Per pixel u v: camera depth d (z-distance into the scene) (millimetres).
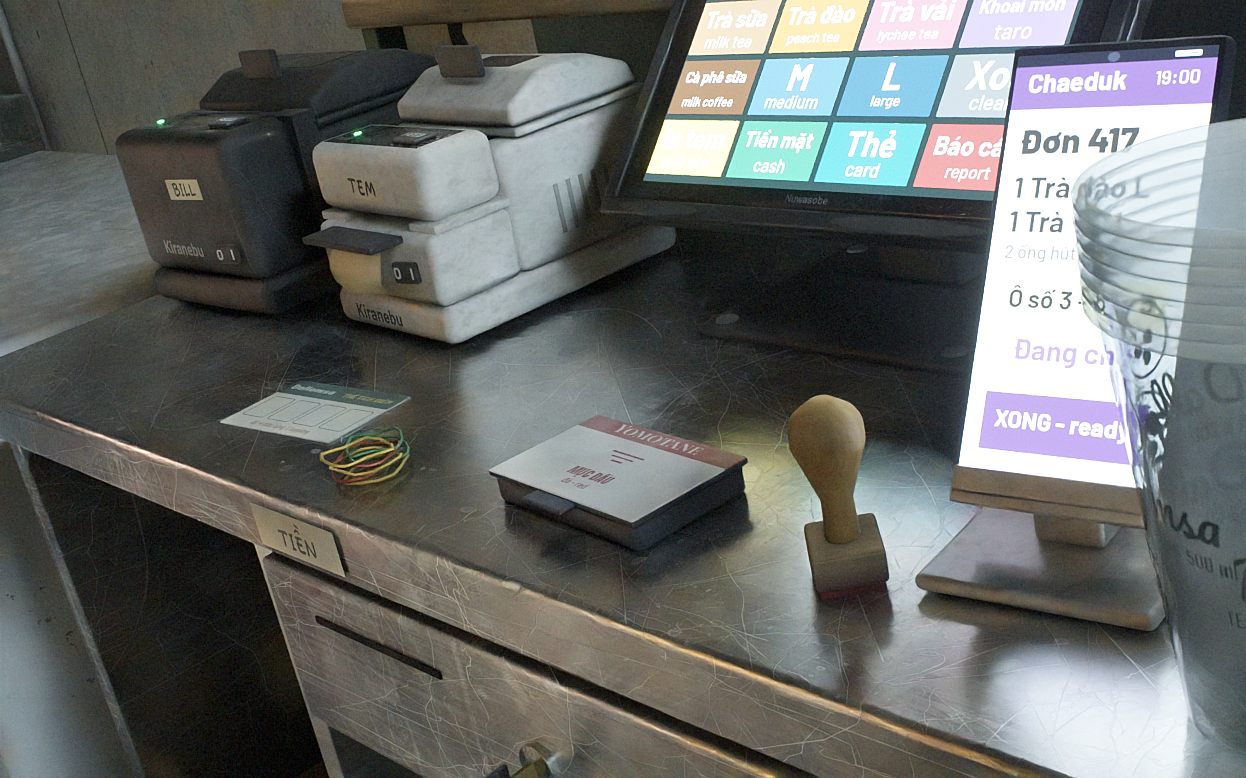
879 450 611
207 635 1113
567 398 732
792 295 786
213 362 900
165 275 1025
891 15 696
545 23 1251
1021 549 504
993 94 643
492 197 825
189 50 1963
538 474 620
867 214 671
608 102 861
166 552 1081
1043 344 495
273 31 1800
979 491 495
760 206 716
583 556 578
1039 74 510
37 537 1315
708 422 672
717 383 712
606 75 859
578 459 626
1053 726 427
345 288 873
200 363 904
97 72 2181
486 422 725
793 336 731
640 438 633
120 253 1500
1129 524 463
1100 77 497
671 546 571
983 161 635
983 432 503
